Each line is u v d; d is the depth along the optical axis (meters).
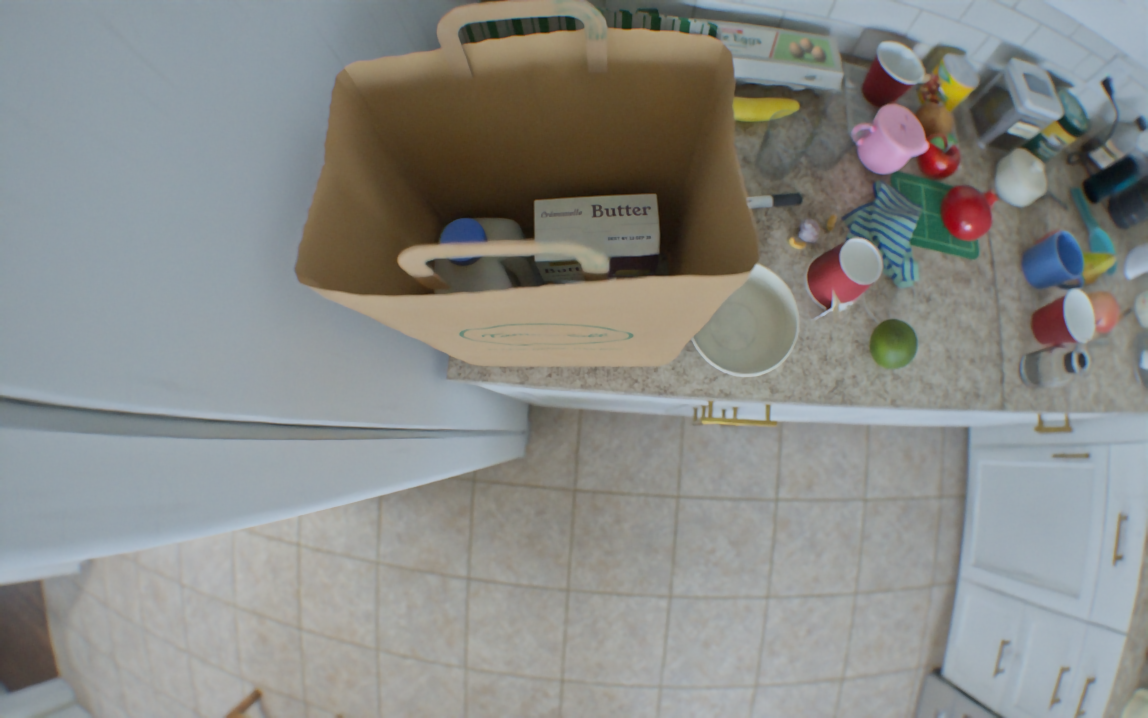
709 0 0.683
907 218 0.662
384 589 1.474
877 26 0.662
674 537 1.495
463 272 0.462
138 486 0.187
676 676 1.415
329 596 1.468
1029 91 0.566
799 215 0.698
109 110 0.144
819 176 0.708
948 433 1.524
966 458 1.507
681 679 1.412
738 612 1.448
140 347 0.192
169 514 0.209
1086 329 0.580
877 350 0.615
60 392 0.138
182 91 0.192
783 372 0.660
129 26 0.138
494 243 0.231
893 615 1.424
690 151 0.438
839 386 0.655
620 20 0.502
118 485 0.173
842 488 1.506
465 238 0.437
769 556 1.476
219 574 1.475
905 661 1.390
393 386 0.535
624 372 0.664
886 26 0.656
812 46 0.673
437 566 1.488
